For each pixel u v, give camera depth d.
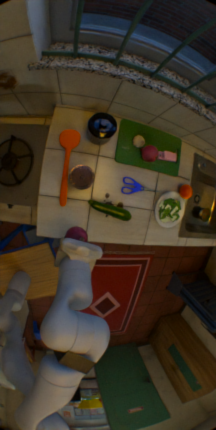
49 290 0.674
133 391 1.112
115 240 0.684
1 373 0.392
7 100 0.383
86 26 0.138
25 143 0.523
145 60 0.253
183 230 0.759
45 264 0.635
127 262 1.672
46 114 0.576
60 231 0.618
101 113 0.431
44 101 0.444
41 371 0.108
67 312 0.162
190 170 0.681
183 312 2.163
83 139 0.544
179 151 0.631
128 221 0.674
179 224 0.744
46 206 0.580
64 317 0.152
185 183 0.692
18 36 0.081
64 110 0.493
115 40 0.189
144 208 0.675
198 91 0.307
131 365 1.699
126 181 0.626
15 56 0.151
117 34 0.168
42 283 0.656
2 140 0.495
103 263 1.608
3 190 0.555
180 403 0.662
